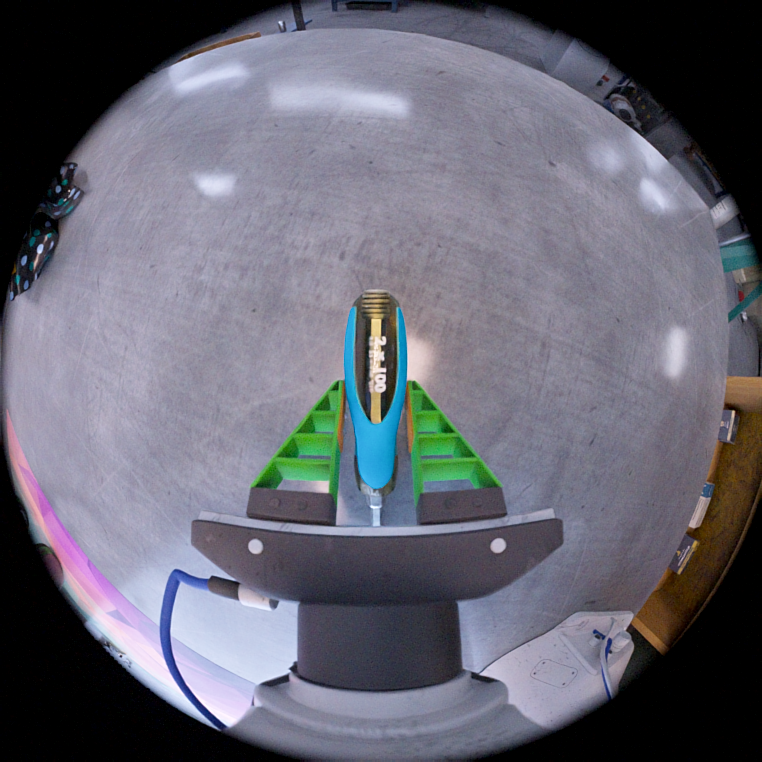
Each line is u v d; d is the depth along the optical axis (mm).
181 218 168
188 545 175
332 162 171
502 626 184
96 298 167
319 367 175
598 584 186
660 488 186
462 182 174
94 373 169
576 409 180
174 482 173
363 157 171
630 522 185
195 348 172
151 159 164
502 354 177
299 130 169
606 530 184
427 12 947
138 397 171
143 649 176
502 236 176
